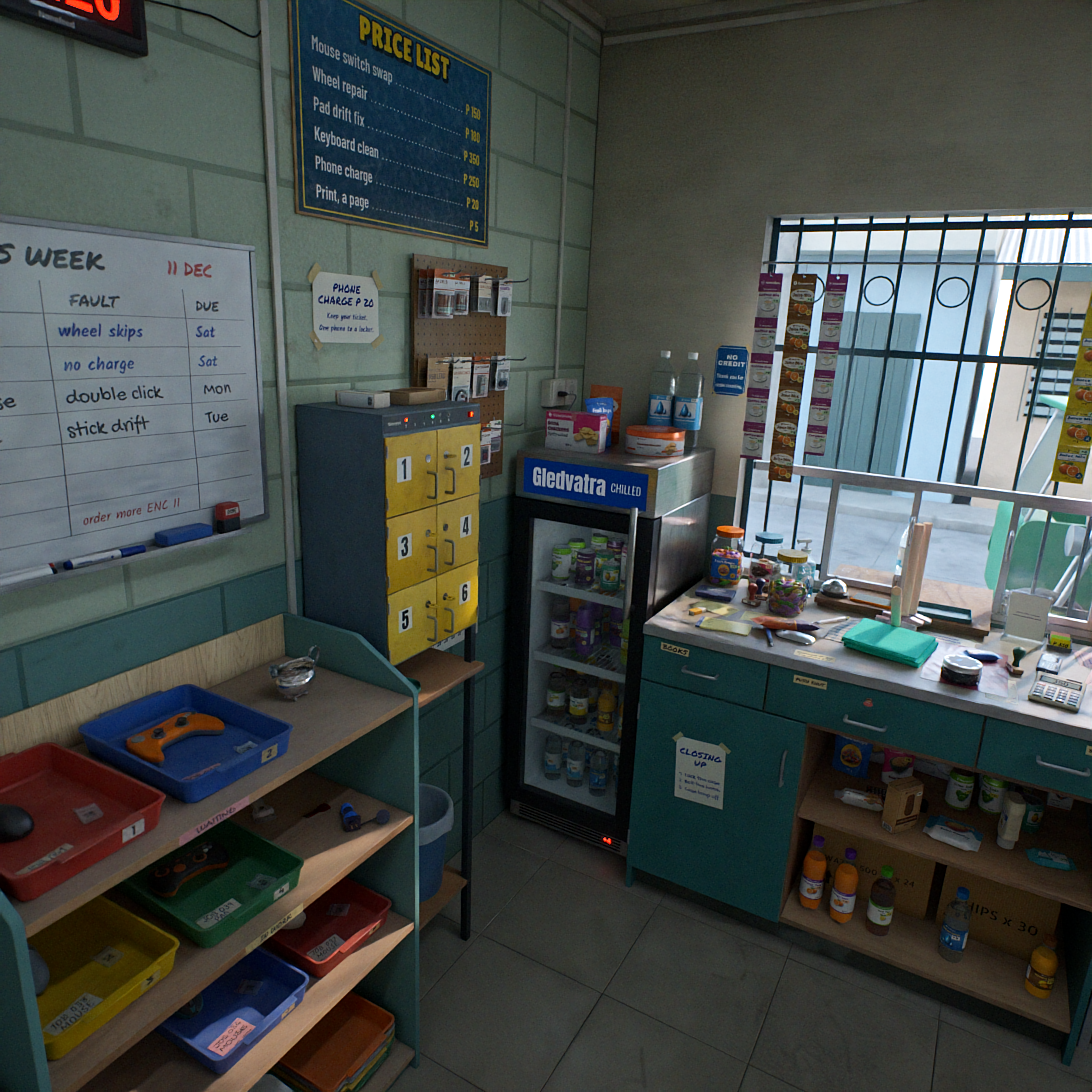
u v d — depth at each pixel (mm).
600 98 2640
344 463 1688
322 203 1696
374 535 1690
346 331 1827
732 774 2265
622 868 2648
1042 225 2198
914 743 1992
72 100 1241
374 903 1807
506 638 2728
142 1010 1212
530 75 2285
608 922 2407
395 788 1729
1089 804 2278
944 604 2482
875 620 2318
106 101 1284
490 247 2259
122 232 1327
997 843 2135
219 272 1503
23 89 1179
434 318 2064
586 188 2676
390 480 1656
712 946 2331
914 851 2100
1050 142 2078
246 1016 1532
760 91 2395
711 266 2580
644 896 2523
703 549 2766
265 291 1616
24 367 1234
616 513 2374
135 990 1220
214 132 1458
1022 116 2095
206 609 1622
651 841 2455
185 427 1497
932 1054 2012
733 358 2608
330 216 1721
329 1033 1863
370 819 1694
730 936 2373
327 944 1714
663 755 2366
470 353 2228
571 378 2753
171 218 1414
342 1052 1817
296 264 1673
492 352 2321
